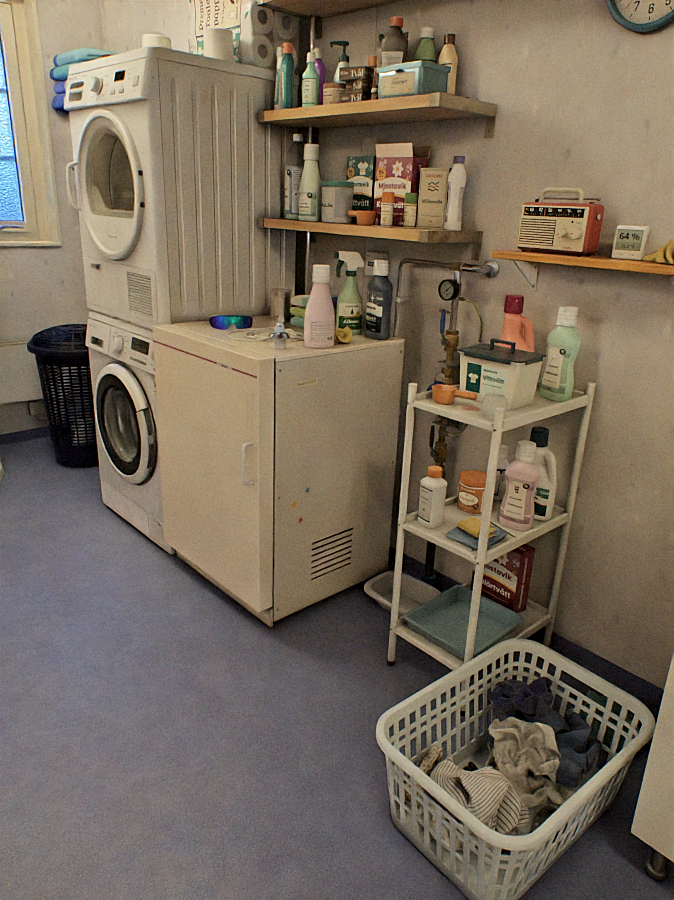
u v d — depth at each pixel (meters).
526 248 1.811
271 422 1.911
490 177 1.958
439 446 2.207
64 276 3.586
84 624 2.149
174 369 2.174
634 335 1.743
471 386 1.763
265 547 2.033
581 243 1.678
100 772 1.608
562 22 1.721
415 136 2.124
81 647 2.041
